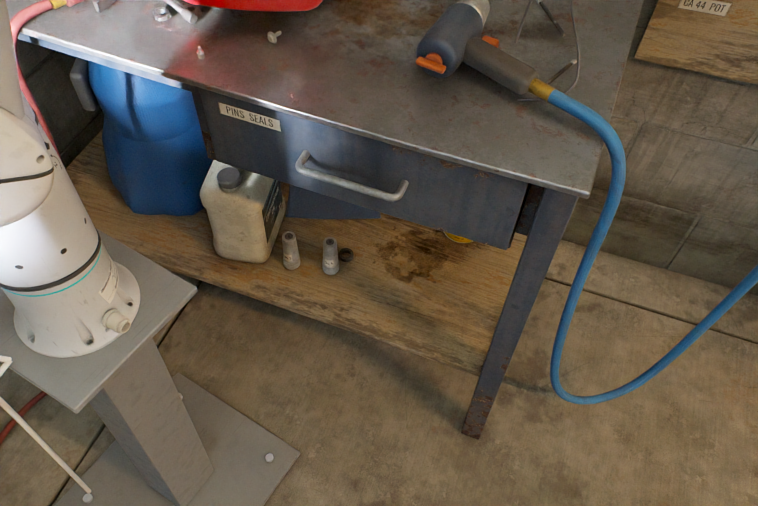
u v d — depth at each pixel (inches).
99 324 35.21
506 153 35.67
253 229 56.71
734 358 69.36
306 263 61.13
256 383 66.04
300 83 38.54
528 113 37.55
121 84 54.33
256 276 60.13
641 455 63.04
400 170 38.45
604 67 40.02
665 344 70.04
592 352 69.20
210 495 59.24
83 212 31.69
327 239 57.83
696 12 52.56
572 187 34.36
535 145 36.08
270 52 40.07
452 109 37.61
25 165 23.38
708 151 62.29
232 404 64.70
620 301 73.29
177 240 62.27
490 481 61.10
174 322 70.34
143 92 54.73
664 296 73.52
